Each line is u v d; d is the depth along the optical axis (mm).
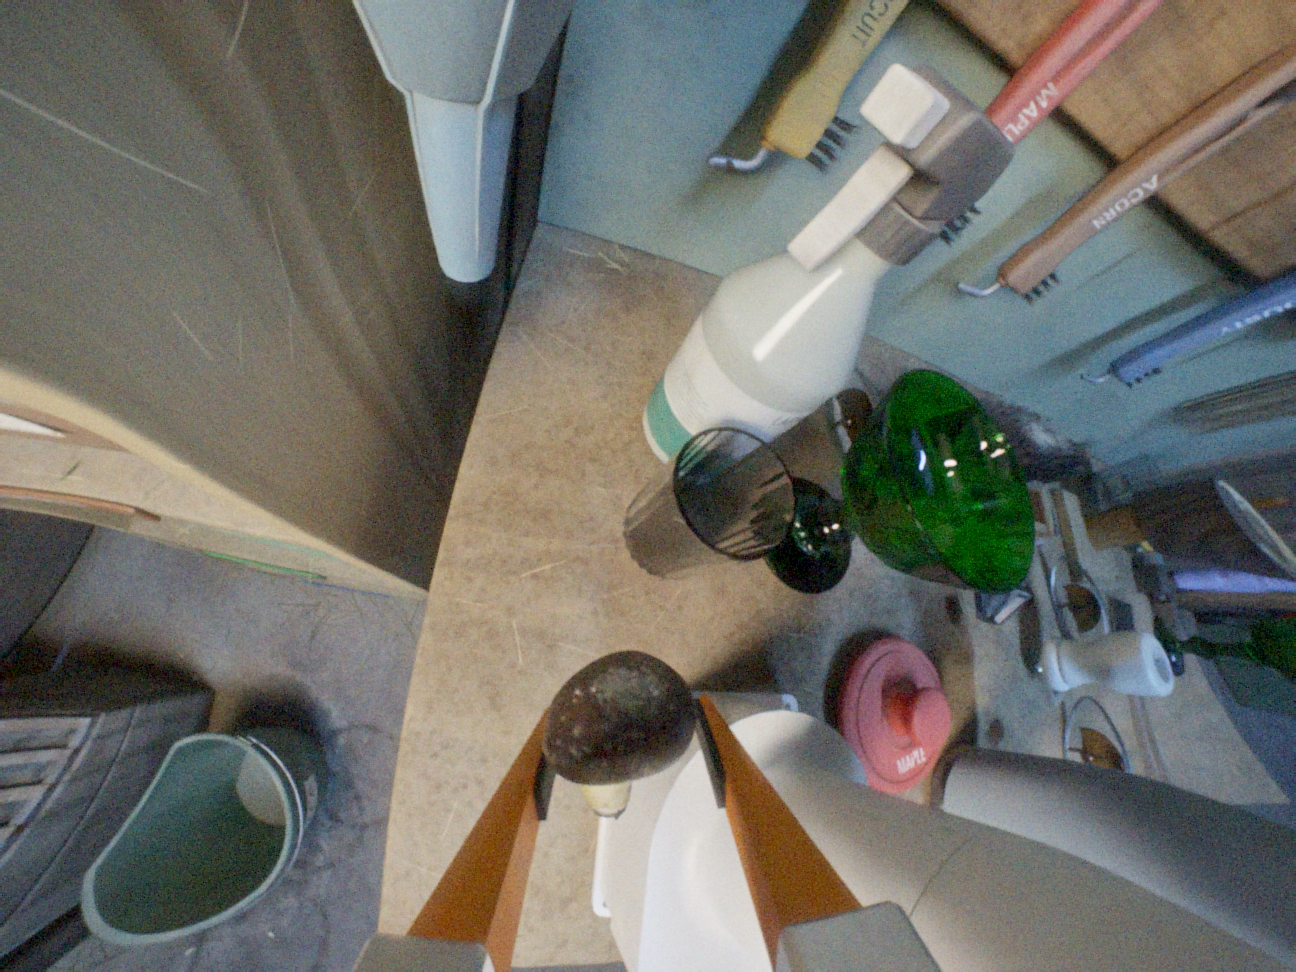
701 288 370
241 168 85
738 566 283
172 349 82
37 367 55
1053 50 147
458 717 205
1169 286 272
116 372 68
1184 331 271
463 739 202
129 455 202
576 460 275
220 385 105
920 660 280
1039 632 366
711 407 218
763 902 54
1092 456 566
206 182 76
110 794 498
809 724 182
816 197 291
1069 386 429
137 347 71
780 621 279
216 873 531
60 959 562
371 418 235
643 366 318
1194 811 145
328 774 785
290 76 88
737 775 79
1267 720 2201
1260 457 514
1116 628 416
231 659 797
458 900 51
